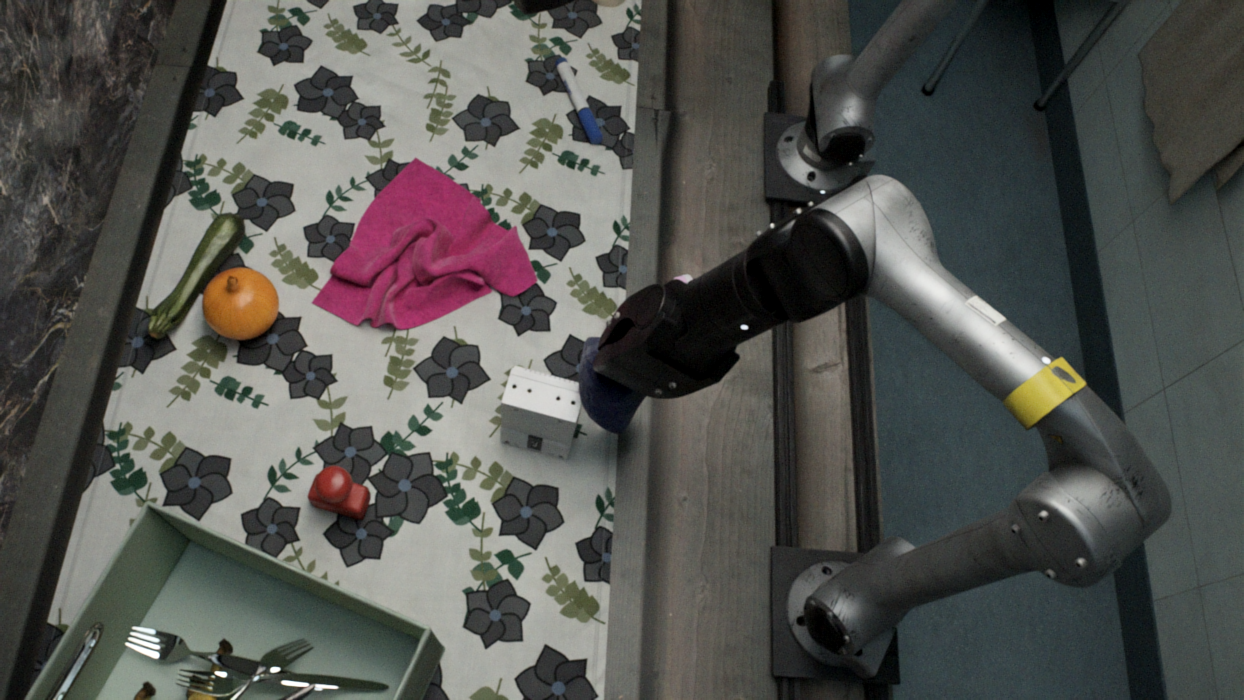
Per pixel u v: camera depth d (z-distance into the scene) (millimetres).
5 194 917
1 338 935
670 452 1088
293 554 998
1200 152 1740
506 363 1111
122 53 1136
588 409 942
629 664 989
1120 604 1992
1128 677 1937
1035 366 563
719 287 756
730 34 1354
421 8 1315
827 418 1126
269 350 1088
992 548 657
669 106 1290
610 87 1291
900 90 2520
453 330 1121
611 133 1260
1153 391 1973
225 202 1160
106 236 1126
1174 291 1940
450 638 980
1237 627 1662
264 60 1252
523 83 1279
